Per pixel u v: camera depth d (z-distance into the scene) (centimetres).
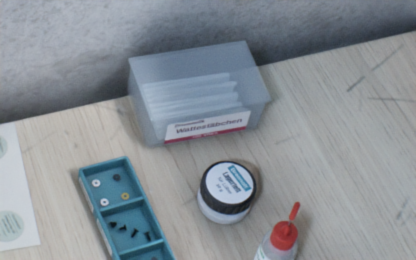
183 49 88.2
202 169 82.7
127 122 84.6
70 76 85.2
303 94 89.1
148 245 76.1
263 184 82.6
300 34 93.2
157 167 82.2
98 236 77.5
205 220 79.7
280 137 85.8
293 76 90.2
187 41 87.5
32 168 80.5
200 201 79.7
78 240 77.1
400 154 86.4
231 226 79.7
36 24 78.6
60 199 79.1
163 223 79.0
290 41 93.5
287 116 87.3
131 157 82.5
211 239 78.7
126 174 81.1
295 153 85.0
